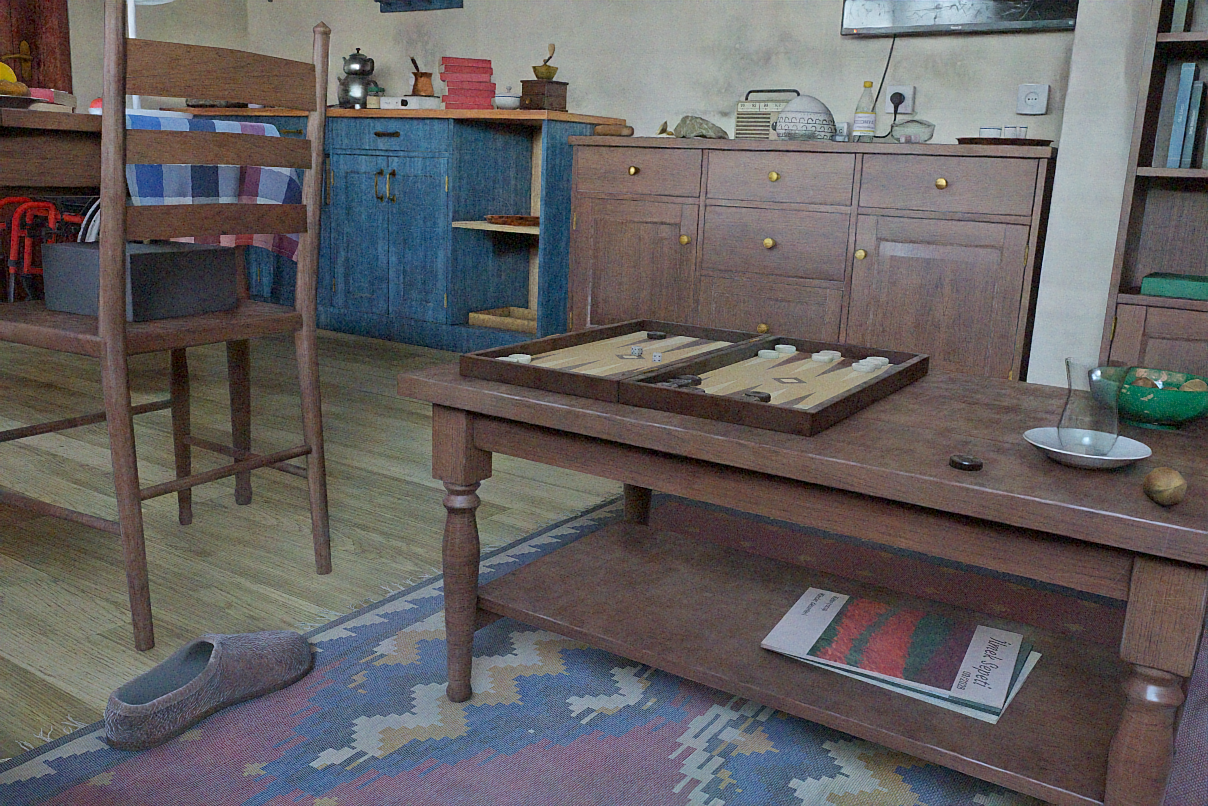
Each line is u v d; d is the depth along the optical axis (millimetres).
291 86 1549
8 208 4320
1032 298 2786
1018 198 2728
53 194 1728
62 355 3530
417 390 1249
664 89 3774
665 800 1171
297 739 1264
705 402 1092
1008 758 1028
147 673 1294
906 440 1042
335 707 1339
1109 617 1722
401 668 1448
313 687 1386
